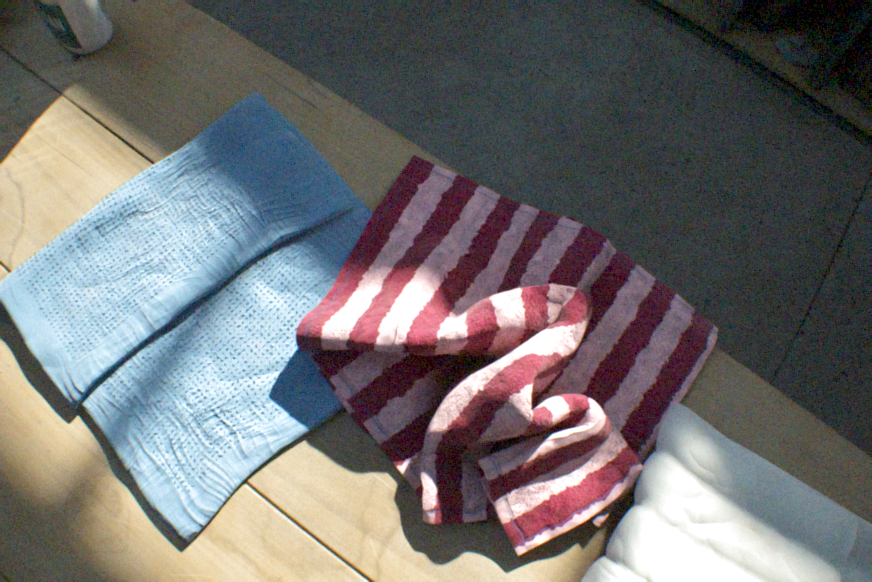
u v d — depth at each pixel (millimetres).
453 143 1526
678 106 1599
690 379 508
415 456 478
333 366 483
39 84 590
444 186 560
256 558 451
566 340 452
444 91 1579
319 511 466
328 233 540
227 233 530
